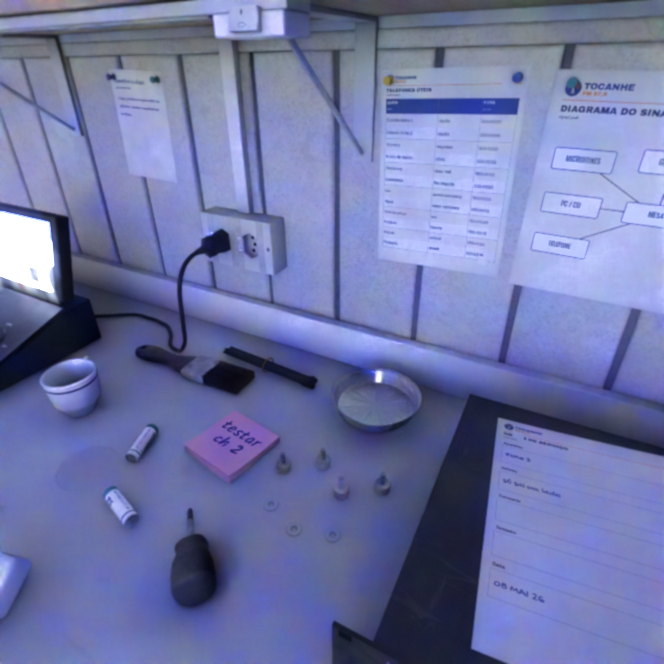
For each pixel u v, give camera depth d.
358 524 0.430
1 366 0.597
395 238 0.554
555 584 0.293
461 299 0.550
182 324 0.619
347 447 0.516
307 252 0.631
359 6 0.373
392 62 0.469
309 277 0.649
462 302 0.551
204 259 0.738
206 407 0.579
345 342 0.642
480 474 0.372
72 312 0.667
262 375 0.637
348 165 0.544
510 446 0.398
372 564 0.396
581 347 0.506
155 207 0.739
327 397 0.593
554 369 0.533
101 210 0.810
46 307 0.659
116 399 0.594
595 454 0.389
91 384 0.549
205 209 0.688
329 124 0.531
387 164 0.518
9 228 0.682
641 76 0.379
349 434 0.534
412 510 0.443
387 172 0.522
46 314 0.648
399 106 0.483
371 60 0.472
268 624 0.354
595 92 0.398
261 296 0.713
